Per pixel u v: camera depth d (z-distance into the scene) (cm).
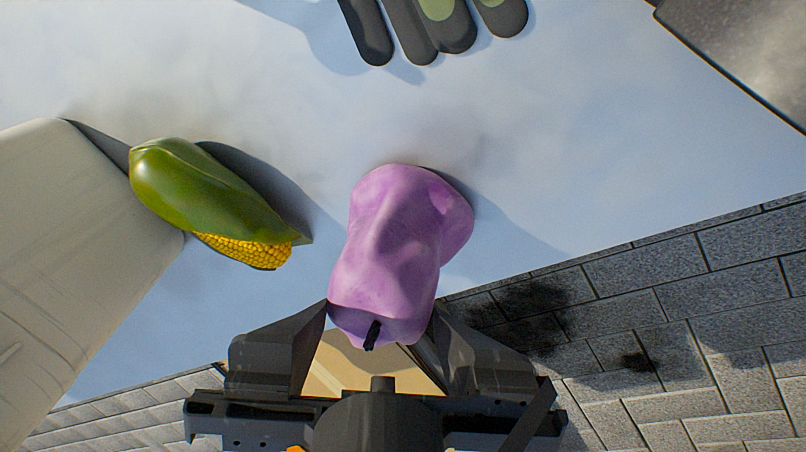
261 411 21.1
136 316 55.3
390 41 28.9
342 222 38.7
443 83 29.9
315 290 44.5
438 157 33.1
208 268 46.7
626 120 28.3
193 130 37.1
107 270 36.6
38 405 30.0
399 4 27.2
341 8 28.4
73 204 36.6
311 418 21.1
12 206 33.3
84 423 222.0
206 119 36.2
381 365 108.1
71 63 36.4
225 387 21.0
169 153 33.7
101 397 199.1
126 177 41.5
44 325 31.8
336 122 33.5
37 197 34.8
